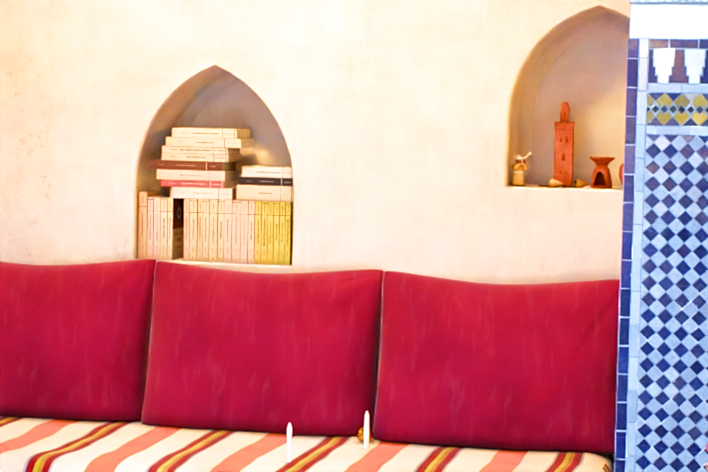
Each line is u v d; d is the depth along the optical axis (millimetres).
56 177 5822
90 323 5640
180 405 5509
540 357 5288
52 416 5642
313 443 5343
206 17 5669
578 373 5276
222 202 5720
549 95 5696
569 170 5570
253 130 5932
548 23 5418
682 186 3135
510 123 5525
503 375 5289
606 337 5311
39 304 5670
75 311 5651
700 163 3125
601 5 5379
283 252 5684
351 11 5559
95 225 5801
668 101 3131
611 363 5301
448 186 5522
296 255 5648
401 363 5385
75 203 5812
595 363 5287
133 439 5333
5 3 5825
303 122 5616
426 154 5532
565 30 5630
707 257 3133
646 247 3156
